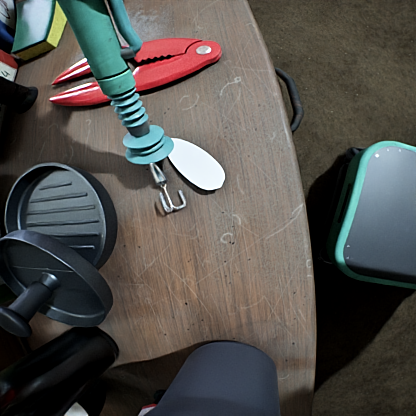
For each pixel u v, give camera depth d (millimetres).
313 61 872
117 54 91
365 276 636
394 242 617
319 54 864
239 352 156
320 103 880
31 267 180
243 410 92
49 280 174
